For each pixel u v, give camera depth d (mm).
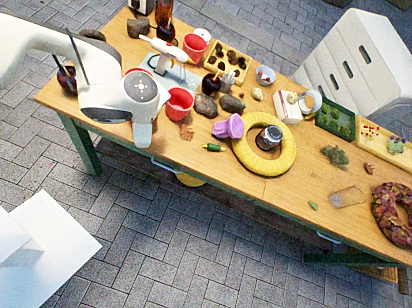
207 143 897
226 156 900
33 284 1164
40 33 374
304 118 1116
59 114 870
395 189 1026
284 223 1517
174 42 1065
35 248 1126
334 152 1065
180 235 1495
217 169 864
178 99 892
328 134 1138
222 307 1401
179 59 850
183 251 1463
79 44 441
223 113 983
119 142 919
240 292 1467
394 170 1183
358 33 1628
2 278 1138
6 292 1122
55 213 1318
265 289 1524
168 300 1328
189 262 1446
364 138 1204
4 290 1122
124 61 933
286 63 2609
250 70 1150
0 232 675
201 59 1074
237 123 843
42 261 1212
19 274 1163
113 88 463
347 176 1061
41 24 378
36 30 367
